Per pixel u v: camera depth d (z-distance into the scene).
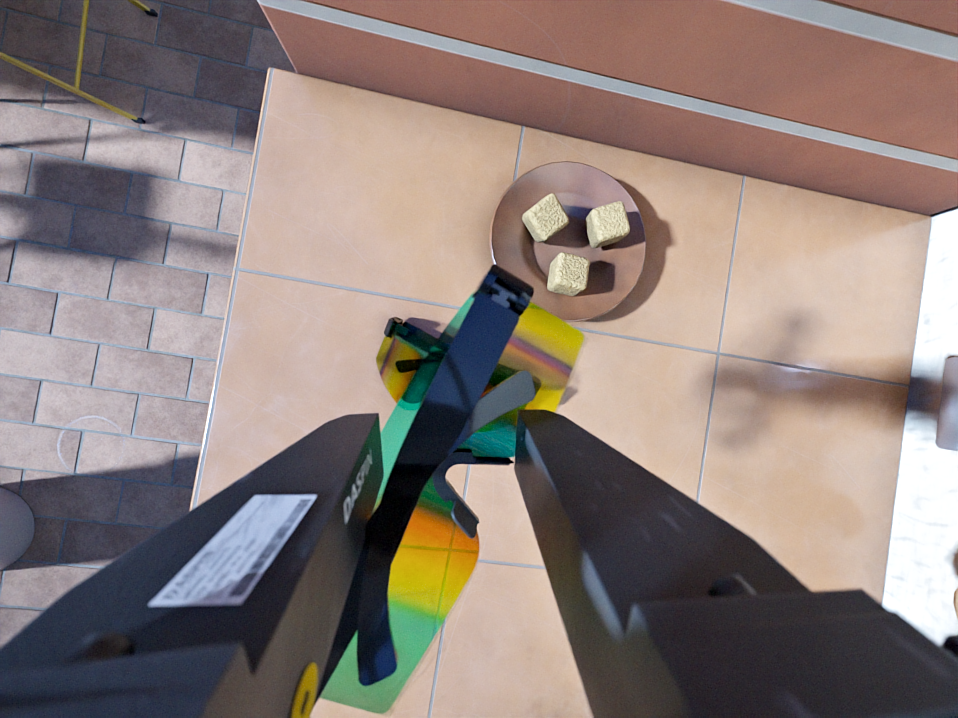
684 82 0.213
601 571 0.052
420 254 0.259
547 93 0.236
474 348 0.082
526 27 0.194
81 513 1.030
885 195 0.285
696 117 0.237
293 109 0.251
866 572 0.291
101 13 1.049
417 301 0.258
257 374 0.247
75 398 1.031
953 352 0.282
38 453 1.021
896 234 0.296
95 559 1.032
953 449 0.249
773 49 0.186
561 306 0.252
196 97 1.073
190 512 0.063
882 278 0.295
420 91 0.252
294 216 0.250
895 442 0.294
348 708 0.251
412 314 0.258
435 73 0.235
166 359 1.055
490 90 0.241
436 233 0.260
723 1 0.168
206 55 1.075
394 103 0.258
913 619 0.281
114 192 1.047
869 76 0.193
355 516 0.079
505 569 0.262
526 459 0.099
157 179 1.059
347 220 0.254
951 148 0.231
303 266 0.251
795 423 0.286
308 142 0.252
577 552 0.059
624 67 0.209
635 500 0.069
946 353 0.286
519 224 0.251
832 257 0.291
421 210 0.259
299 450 0.084
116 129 1.049
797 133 0.237
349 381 0.253
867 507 0.291
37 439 1.021
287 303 0.249
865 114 0.216
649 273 0.275
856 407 0.291
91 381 1.037
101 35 1.049
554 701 0.265
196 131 1.070
